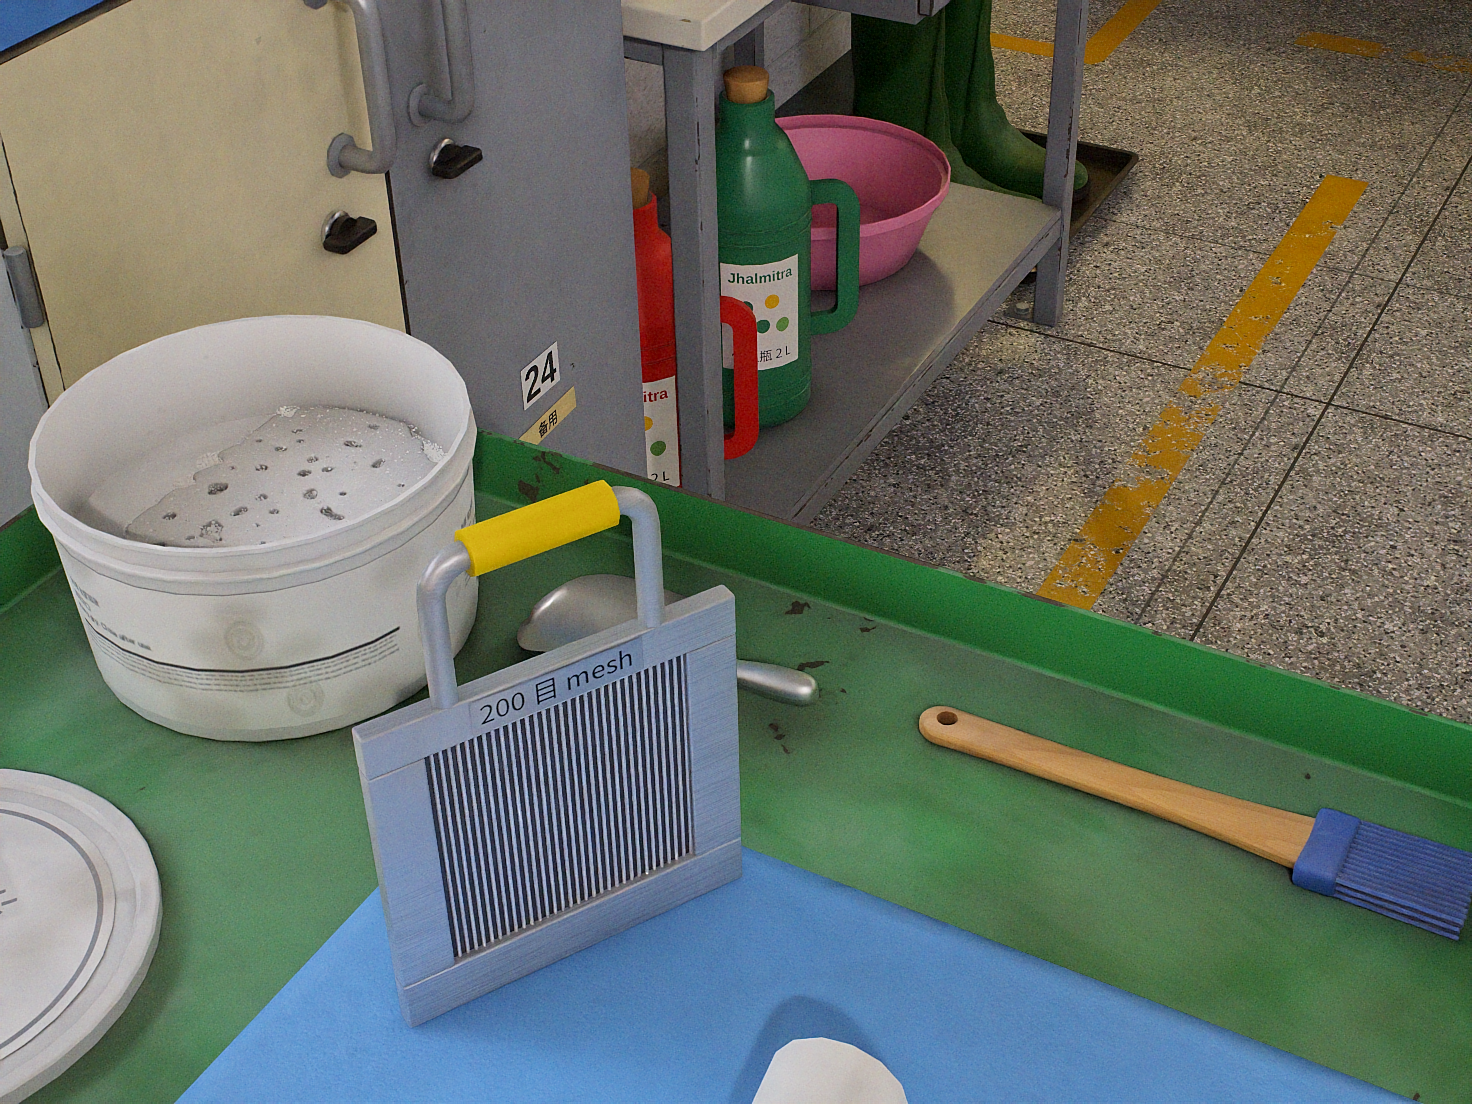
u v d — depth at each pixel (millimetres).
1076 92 2424
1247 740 786
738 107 1940
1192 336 2582
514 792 654
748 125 1950
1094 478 2333
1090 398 2470
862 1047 670
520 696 628
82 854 741
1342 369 2511
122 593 758
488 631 850
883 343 2253
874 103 2730
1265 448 2375
